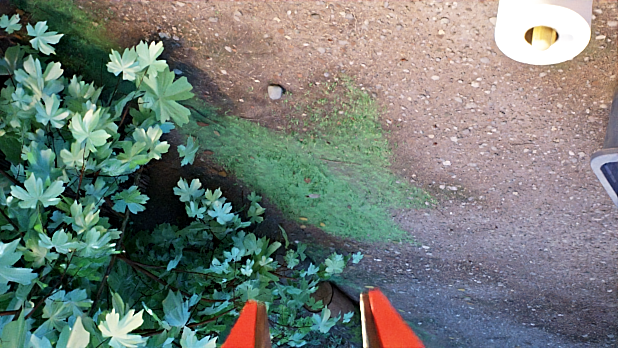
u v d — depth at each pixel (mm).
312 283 4255
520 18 738
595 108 2294
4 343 1874
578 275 3682
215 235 3615
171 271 3237
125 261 3072
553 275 3768
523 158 2706
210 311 3304
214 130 3131
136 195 2551
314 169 3229
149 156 2512
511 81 2265
